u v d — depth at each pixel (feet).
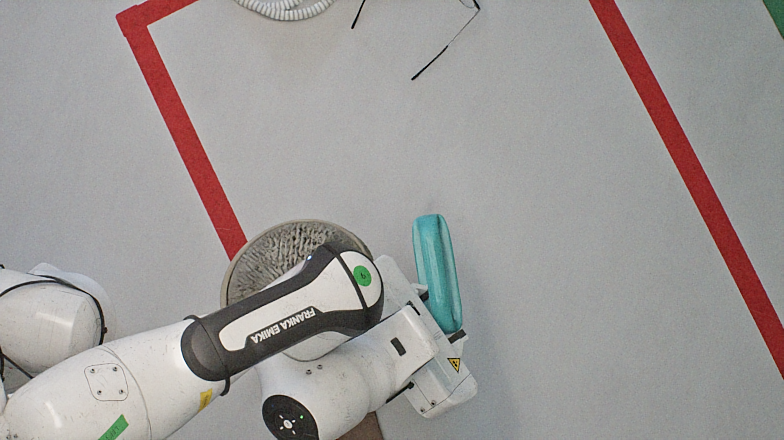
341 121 5.807
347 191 5.770
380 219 5.757
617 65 5.846
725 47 5.860
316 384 4.199
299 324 3.946
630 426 5.658
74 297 4.527
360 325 4.121
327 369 4.272
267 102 5.815
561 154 5.796
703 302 5.724
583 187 5.780
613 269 5.738
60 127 5.796
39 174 5.770
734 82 5.841
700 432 5.657
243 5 5.832
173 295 5.712
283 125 5.803
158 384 3.677
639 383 5.680
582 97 5.827
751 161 5.799
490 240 5.750
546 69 5.841
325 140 5.796
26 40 5.842
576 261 5.741
